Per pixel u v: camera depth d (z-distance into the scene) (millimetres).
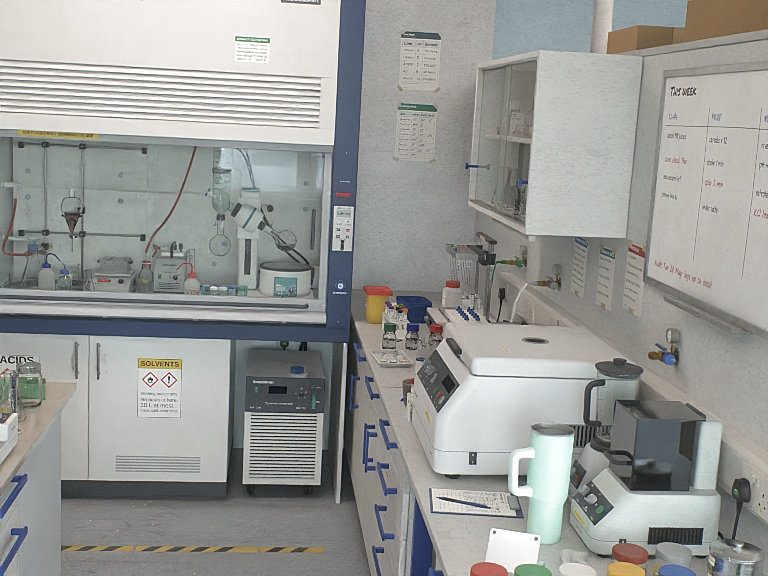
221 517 4569
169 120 4428
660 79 2886
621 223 3105
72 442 4609
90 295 4485
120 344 4554
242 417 5480
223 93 4363
